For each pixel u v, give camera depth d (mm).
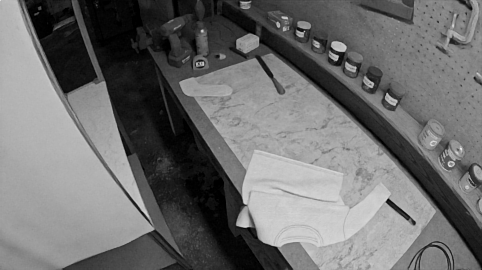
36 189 368
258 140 901
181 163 1913
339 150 865
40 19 3623
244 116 979
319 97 1052
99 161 427
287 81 1123
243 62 1224
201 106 1019
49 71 287
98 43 3343
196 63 1155
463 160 547
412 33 582
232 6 1293
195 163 1913
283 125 946
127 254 1222
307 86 1101
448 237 590
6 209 343
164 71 1193
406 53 637
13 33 197
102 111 1065
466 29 401
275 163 830
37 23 3632
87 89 1184
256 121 961
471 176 464
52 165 361
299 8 992
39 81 263
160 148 2008
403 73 681
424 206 686
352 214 689
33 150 319
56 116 315
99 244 611
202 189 1766
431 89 599
